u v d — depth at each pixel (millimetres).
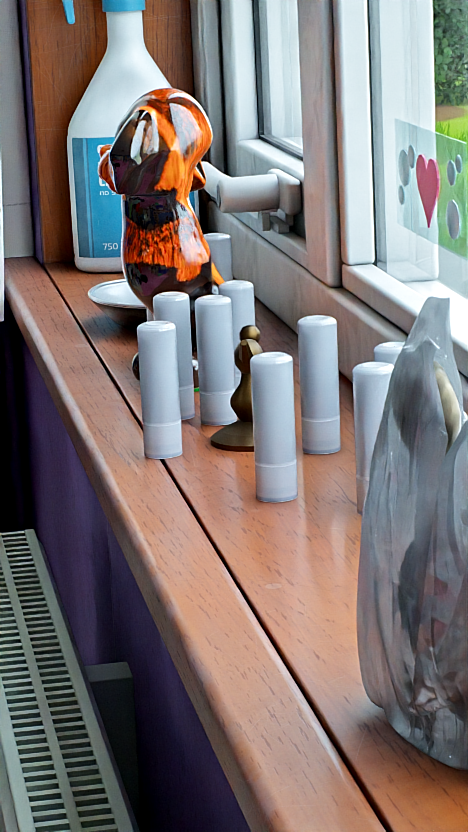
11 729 1149
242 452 1106
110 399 1239
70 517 1678
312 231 1314
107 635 1469
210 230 1695
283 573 905
